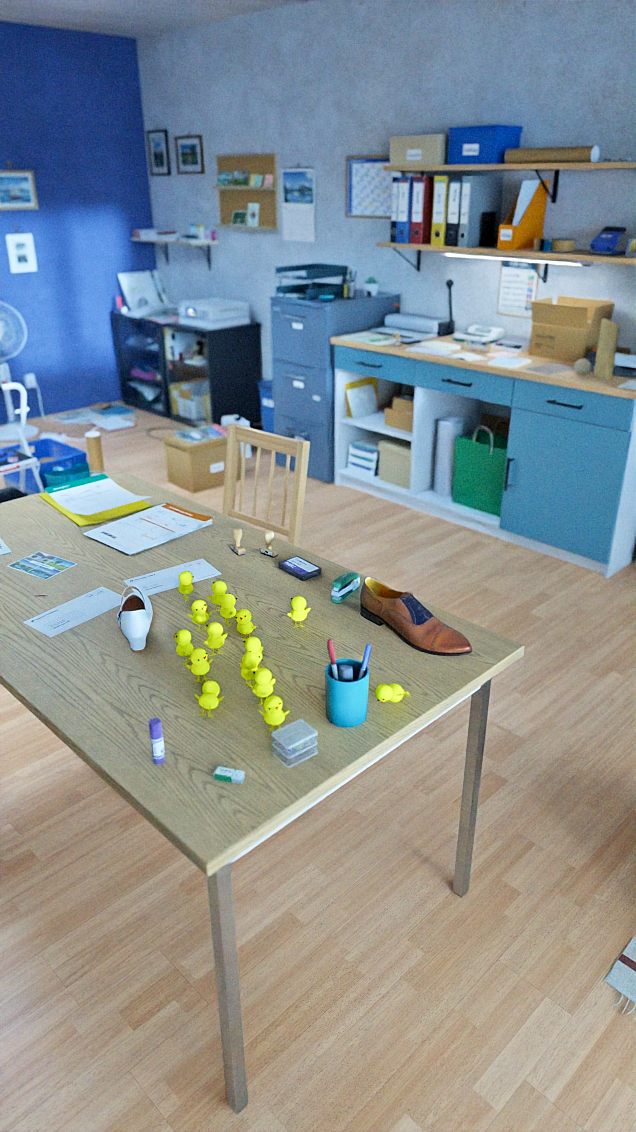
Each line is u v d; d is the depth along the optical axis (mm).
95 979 1794
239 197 5356
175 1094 1568
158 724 1313
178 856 2119
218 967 1362
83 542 2172
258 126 5048
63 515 2347
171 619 1791
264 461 5077
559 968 1815
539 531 3741
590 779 2384
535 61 3680
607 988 1770
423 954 1849
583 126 3617
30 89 5235
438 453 4216
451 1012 1720
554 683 2837
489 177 3867
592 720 2643
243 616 1669
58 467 4402
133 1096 1565
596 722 2633
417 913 1952
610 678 2864
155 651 1670
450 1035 1674
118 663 1629
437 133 4157
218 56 5107
